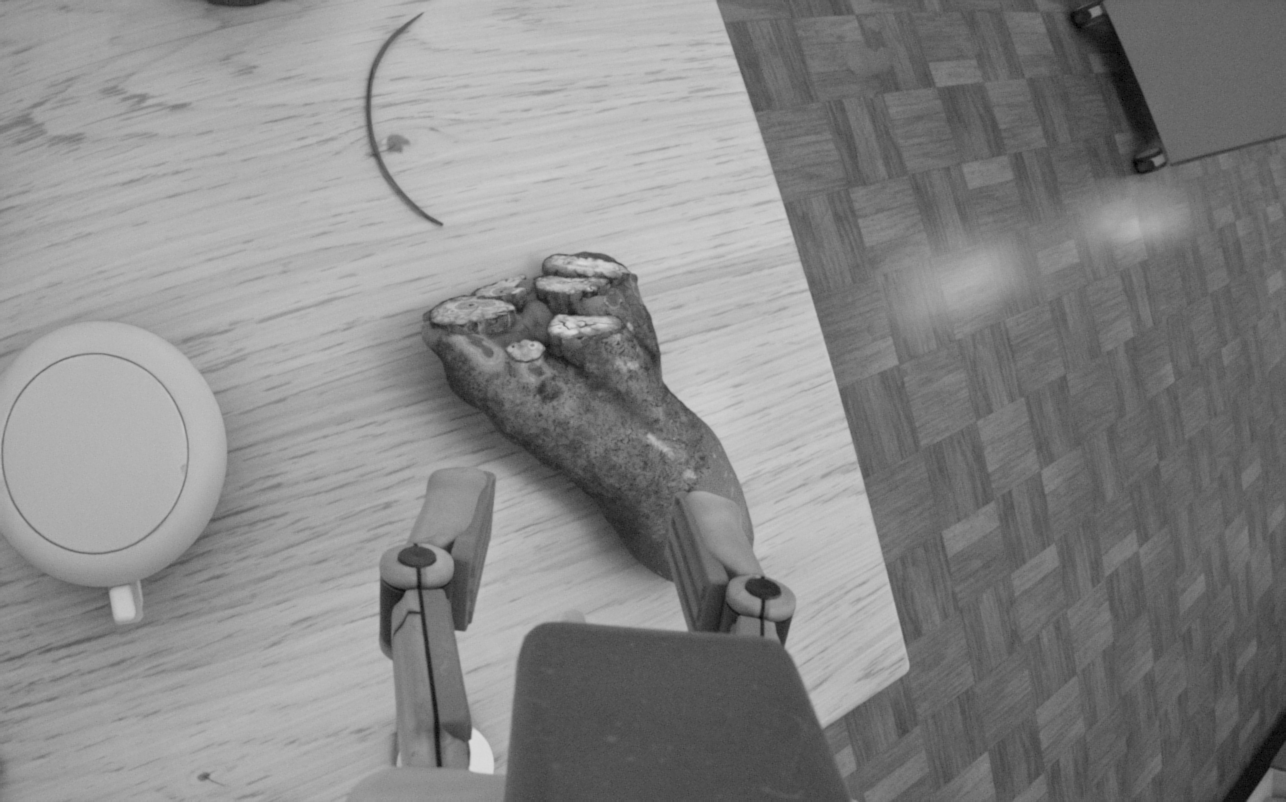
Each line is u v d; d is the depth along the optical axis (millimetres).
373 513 251
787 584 320
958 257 1427
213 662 228
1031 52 1568
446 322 226
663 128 300
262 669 234
